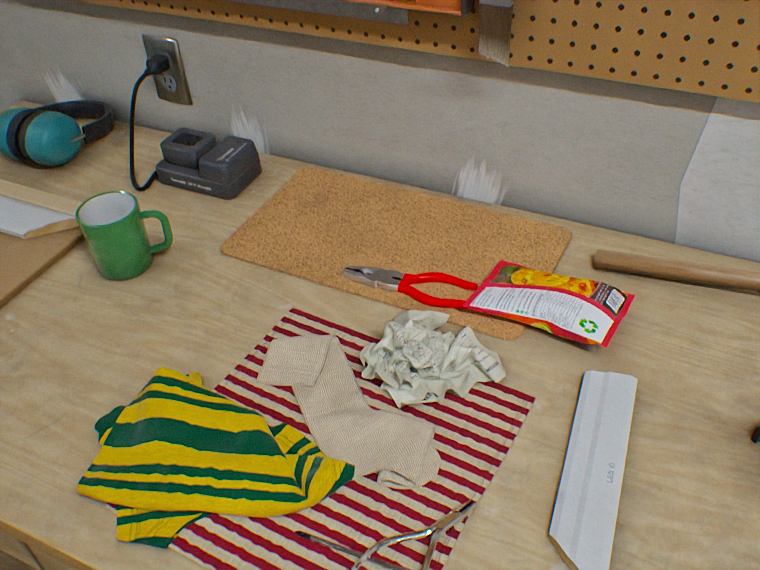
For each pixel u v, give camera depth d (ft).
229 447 2.604
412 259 3.400
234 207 3.811
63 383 2.970
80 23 4.237
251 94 3.998
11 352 3.119
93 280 3.441
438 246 3.459
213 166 3.766
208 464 2.522
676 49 2.812
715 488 2.448
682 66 2.840
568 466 2.505
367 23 3.329
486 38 2.962
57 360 3.068
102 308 3.292
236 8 3.594
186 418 2.674
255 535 2.415
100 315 3.259
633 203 3.386
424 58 3.403
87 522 2.491
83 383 2.964
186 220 3.752
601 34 2.902
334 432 2.677
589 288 2.986
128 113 4.527
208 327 3.162
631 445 2.593
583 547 2.265
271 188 3.921
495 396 2.788
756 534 2.318
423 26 3.218
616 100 3.124
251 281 3.369
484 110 3.432
